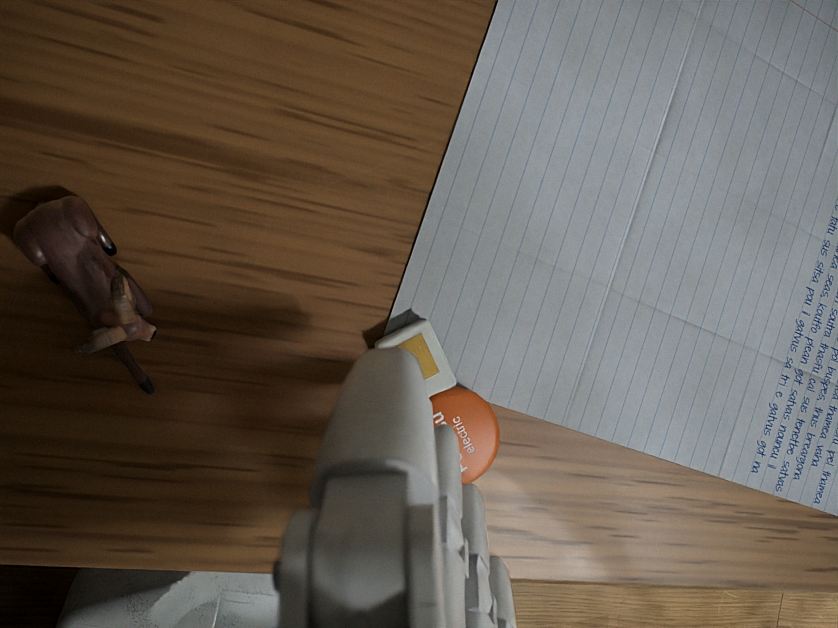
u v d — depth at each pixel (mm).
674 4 247
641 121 246
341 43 210
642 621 1308
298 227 209
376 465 63
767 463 277
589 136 239
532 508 243
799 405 280
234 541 210
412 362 83
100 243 188
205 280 202
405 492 61
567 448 246
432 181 222
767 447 276
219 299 203
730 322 265
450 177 224
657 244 252
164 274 198
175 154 197
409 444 65
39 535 192
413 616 51
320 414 216
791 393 278
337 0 208
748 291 267
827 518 291
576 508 249
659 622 1322
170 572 697
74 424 193
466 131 224
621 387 251
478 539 173
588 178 240
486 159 227
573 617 1256
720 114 257
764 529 280
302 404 214
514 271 234
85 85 188
